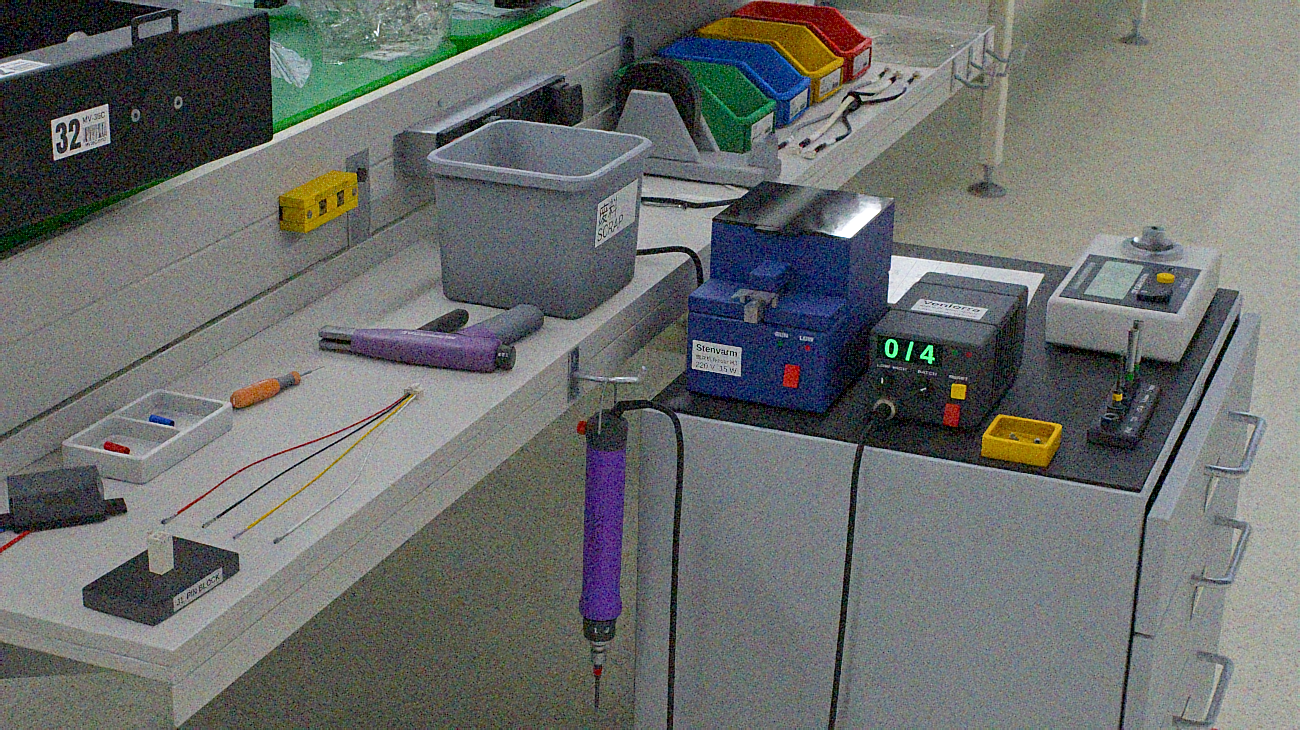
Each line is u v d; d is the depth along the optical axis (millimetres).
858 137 2474
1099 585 1758
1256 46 6055
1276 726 2534
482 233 1880
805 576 1859
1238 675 2648
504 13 2296
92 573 1406
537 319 1843
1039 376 1951
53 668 1396
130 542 1451
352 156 1943
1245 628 2765
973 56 2931
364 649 2661
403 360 1769
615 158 1968
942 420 1822
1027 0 6582
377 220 2010
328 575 1455
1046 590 1777
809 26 2708
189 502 1513
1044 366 1975
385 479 1558
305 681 2583
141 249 1664
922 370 1815
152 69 1499
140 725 2478
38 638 1326
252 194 1801
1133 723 1789
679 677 1941
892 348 1818
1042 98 5409
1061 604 1776
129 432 1602
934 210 4473
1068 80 5601
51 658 1394
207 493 1524
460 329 1854
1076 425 1844
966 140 5007
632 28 2505
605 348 1855
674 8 2623
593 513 1811
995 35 4460
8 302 1522
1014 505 1764
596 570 1829
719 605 1901
